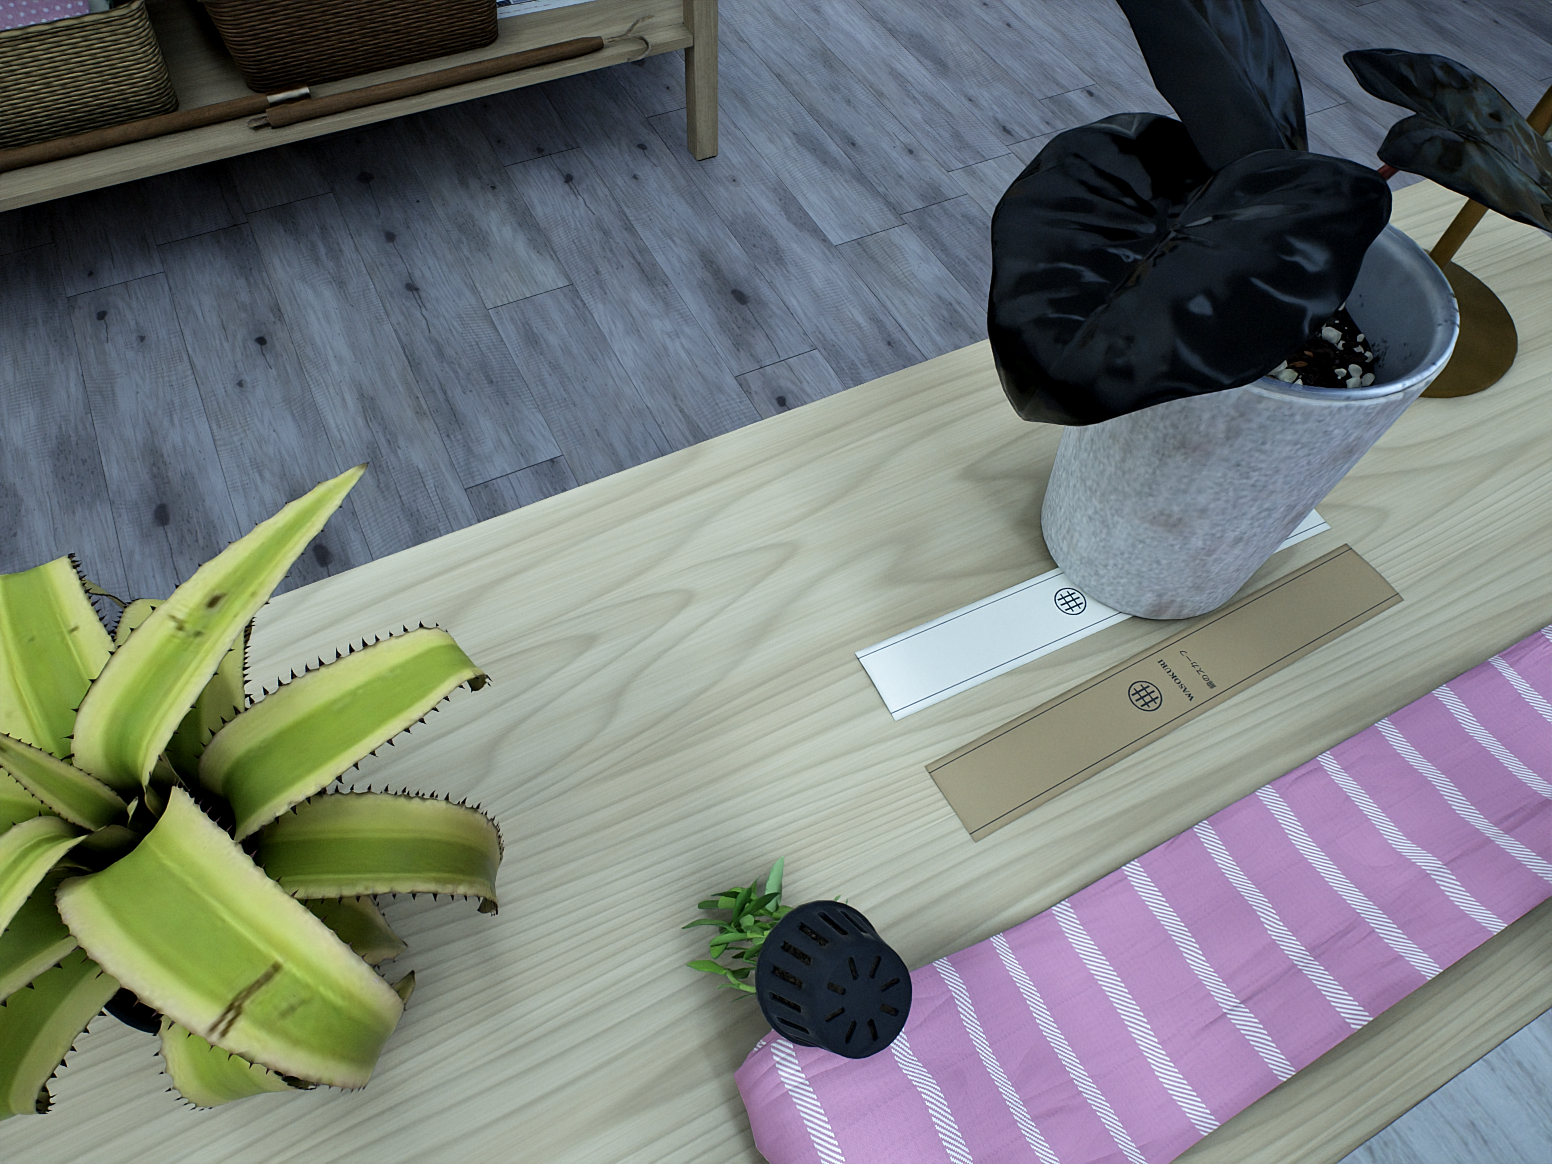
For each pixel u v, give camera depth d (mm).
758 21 2171
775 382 1595
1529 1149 382
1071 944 415
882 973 310
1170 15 321
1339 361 418
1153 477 420
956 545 526
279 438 1493
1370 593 519
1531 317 641
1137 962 411
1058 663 490
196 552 1378
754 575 511
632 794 445
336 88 1570
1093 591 501
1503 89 2144
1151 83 2102
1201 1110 380
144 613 338
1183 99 317
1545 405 599
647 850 432
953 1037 357
